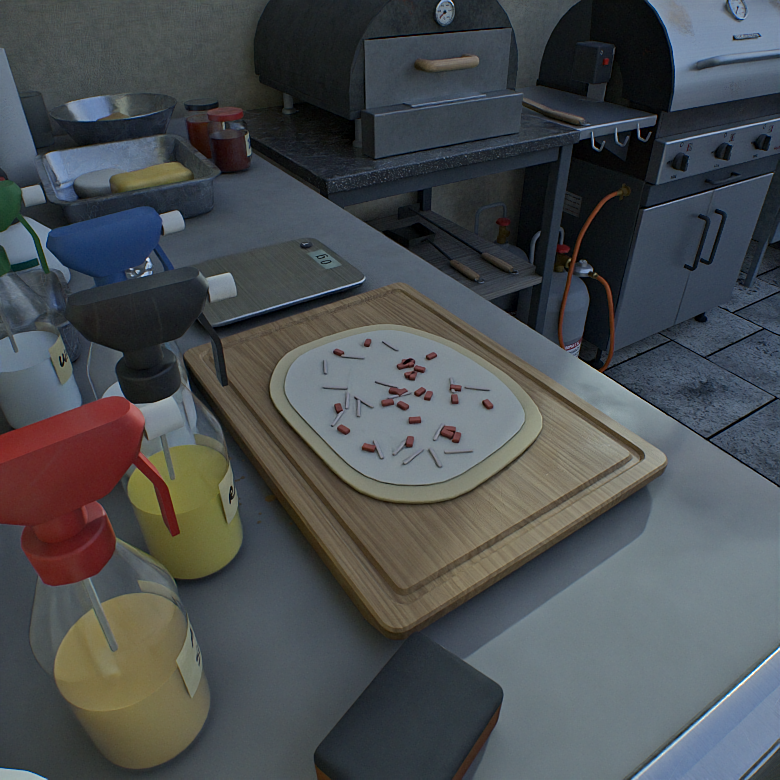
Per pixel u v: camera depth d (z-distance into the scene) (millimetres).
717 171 1937
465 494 488
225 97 1631
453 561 436
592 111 1710
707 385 2170
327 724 367
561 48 1901
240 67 1613
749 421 2009
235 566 460
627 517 497
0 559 463
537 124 1523
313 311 721
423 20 1243
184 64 1537
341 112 1291
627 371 2241
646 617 424
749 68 1772
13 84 1083
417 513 472
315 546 464
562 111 1708
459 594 415
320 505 483
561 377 652
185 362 642
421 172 1293
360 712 333
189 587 445
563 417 564
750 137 1908
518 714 371
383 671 353
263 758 351
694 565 458
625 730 363
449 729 326
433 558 438
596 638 411
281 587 445
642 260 1964
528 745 357
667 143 1704
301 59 1373
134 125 1251
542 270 1692
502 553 442
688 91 1666
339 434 538
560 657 401
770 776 399
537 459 520
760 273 2885
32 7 1315
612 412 605
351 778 307
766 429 1976
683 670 392
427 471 501
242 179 1173
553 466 513
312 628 419
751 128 1886
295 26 1396
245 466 545
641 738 359
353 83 1233
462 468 504
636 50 1671
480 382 598
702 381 2189
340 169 1234
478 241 1892
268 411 572
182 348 699
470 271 1690
